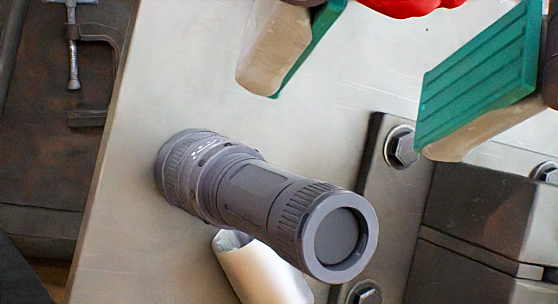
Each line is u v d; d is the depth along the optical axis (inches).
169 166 11.78
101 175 11.86
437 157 7.49
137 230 12.32
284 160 13.56
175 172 11.54
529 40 6.31
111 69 37.64
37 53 35.72
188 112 12.43
